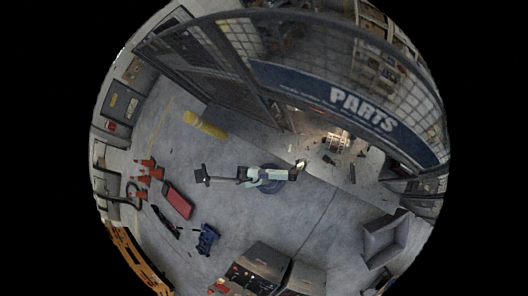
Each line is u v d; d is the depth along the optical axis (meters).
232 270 1.574
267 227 2.516
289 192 2.534
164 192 3.008
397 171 1.249
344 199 2.297
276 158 2.676
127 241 2.224
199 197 2.916
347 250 2.100
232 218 2.685
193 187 2.986
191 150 3.138
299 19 0.258
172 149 3.303
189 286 2.638
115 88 2.575
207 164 2.980
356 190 1.437
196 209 2.894
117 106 3.084
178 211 2.876
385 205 1.310
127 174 3.882
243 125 1.851
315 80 0.489
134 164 3.770
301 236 2.356
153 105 3.900
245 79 0.786
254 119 1.793
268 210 2.563
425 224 1.533
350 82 2.564
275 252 2.291
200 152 3.068
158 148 3.465
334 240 2.205
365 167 1.450
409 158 0.555
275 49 2.889
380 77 1.925
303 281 1.627
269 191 2.566
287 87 0.647
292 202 2.495
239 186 2.751
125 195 3.830
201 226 2.672
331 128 1.605
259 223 2.559
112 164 4.634
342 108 0.566
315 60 2.808
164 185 3.034
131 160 3.872
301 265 2.115
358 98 0.440
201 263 2.677
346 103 0.515
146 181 3.305
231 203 2.736
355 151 1.504
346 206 2.268
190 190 2.995
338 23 0.214
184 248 2.836
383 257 1.345
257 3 1.638
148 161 3.262
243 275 1.530
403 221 1.377
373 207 2.132
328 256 2.165
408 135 0.397
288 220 2.457
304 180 2.509
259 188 2.602
